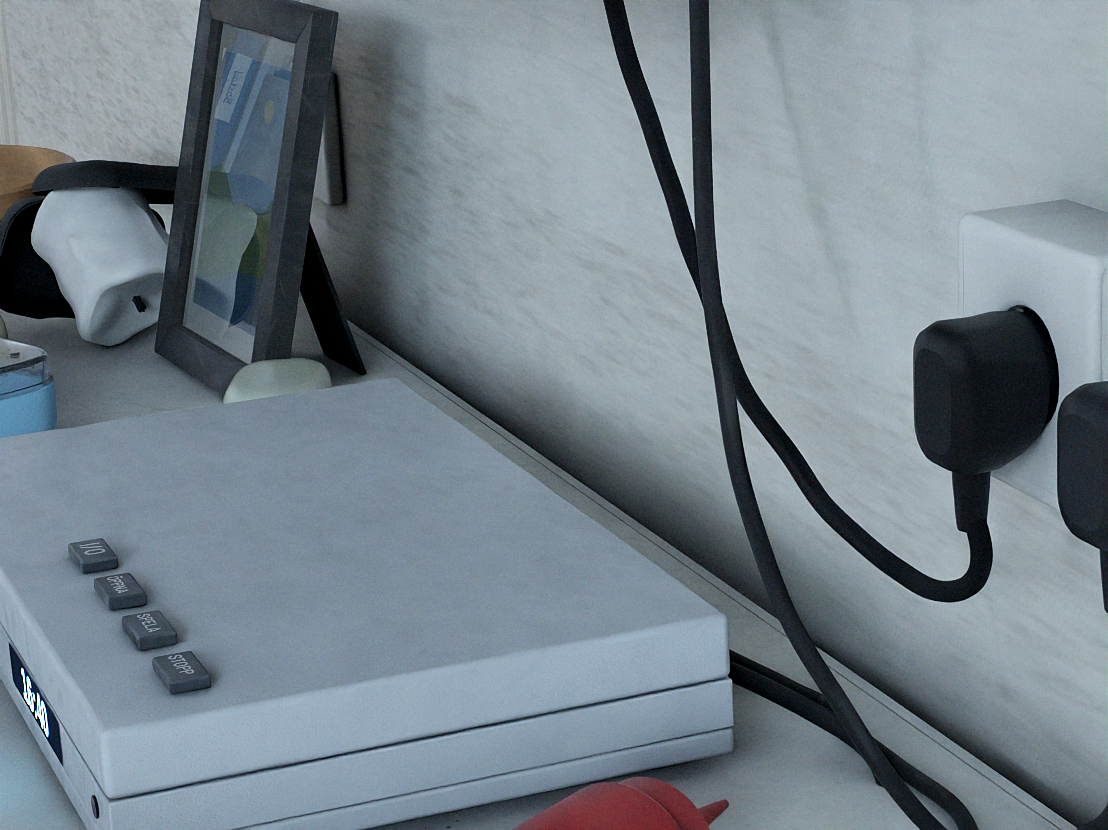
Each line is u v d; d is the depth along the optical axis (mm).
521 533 1040
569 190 1294
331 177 1633
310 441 1172
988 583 968
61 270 1561
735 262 1129
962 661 996
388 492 1097
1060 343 824
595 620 945
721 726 954
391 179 1552
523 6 1314
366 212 1607
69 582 1012
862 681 1034
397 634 942
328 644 936
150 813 883
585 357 1307
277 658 926
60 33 2382
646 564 998
